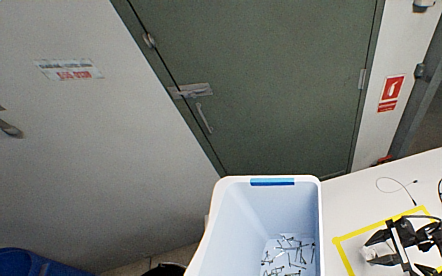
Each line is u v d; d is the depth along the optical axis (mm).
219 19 618
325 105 1010
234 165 1066
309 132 1101
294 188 539
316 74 871
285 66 796
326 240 783
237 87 784
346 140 1271
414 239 503
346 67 901
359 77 966
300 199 581
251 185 514
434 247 794
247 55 717
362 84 991
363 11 759
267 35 696
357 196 925
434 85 1065
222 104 809
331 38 786
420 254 773
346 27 777
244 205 573
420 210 899
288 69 809
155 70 648
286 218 658
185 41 625
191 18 592
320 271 405
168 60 642
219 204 461
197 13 589
